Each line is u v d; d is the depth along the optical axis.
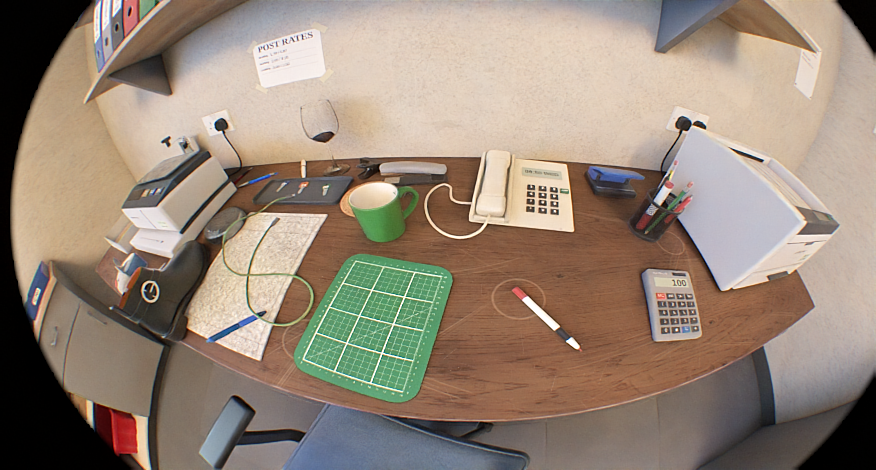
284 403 0.600
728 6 0.123
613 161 0.651
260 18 0.305
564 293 0.345
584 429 0.567
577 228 0.453
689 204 0.426
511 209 0.472
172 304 0.219
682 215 0.449
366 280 0.357
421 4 0.348
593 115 0.545
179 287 0.249
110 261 0.275
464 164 0.631
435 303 0.331
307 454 0.240
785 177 0.307
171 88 0.376
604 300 0.331
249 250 0.387
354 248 0.410
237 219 0.416
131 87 0.282
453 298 0.342
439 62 0.463
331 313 0.308
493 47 0.431
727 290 0.310
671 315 0.280
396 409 0.210
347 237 0.430
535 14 0.359
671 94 0.458
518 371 0.255
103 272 0.233
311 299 0.321
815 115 0.279
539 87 0.502
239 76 0.425
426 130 0.605
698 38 0.307
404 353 0.270
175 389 0.417
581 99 0.515
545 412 0.206
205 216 0.431
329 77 0.475
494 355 0.274
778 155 0.502
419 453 0.296
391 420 0.365
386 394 0.223
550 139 0.613
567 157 0.654
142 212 0.290
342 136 0.614
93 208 0.351
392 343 0.281
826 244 0.335
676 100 0.468
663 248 0.407
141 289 0.166
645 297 0.327
